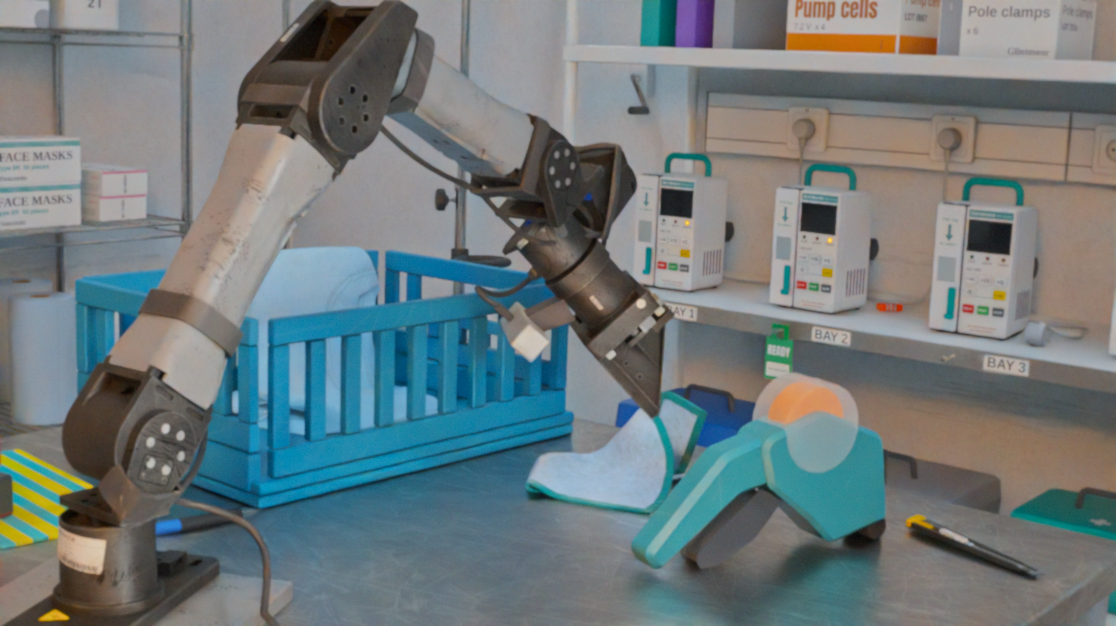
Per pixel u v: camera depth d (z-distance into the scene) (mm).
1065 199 2576
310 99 994
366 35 1014
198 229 985
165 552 1015
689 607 1042
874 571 1132
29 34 3240
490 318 3484
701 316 2554
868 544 1196
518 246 1249
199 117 3623
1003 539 1221
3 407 3316
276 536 1162
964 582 1113
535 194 1210
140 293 1315
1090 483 2602
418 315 1328
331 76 993
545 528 1208
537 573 1101
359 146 1022
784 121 2862
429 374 1636
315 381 1248
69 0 2911
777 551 1171
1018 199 2339
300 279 1570
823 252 2498
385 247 3686
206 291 956
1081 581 1125
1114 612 2254
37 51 3261
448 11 3464
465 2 2959
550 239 1256
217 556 1110
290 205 999
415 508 1248
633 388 1322
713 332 3083
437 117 1112
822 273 2499
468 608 1025
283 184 991
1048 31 2242
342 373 1278
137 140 3494
